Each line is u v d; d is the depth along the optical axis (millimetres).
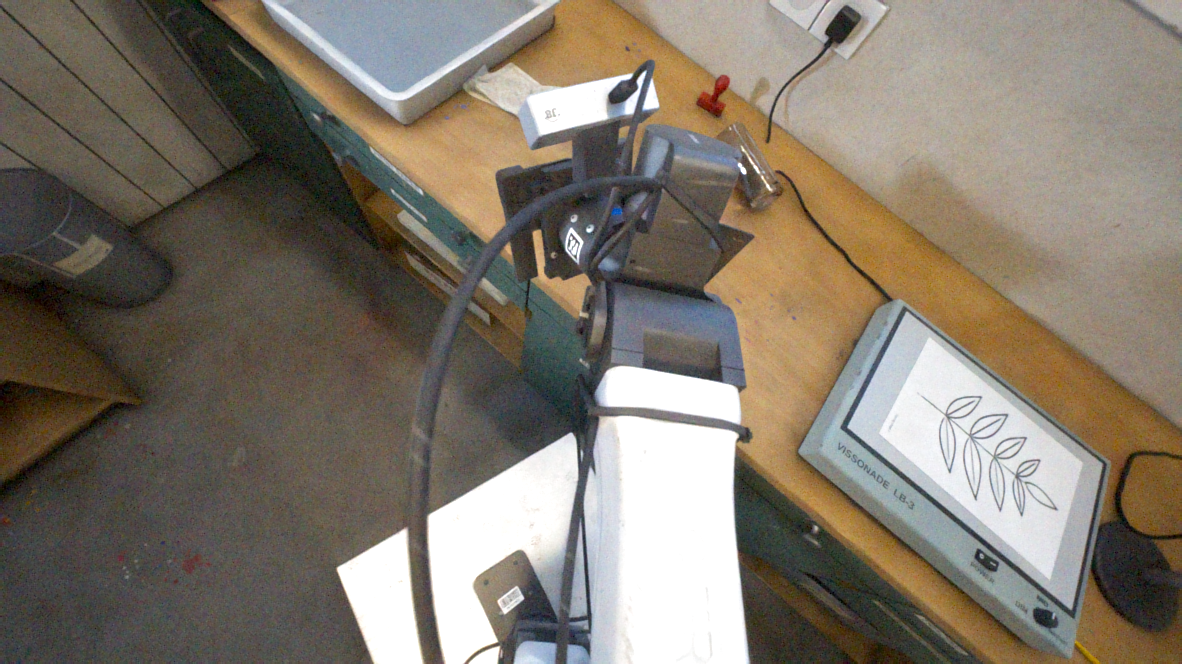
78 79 1094
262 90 950
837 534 604
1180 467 744
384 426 1360
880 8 626
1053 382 756
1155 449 747
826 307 720
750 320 683
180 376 1302
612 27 856
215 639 1114
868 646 1312
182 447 1242
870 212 815
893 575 587
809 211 786
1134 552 646
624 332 193
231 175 1547
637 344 191
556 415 1471
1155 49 504
